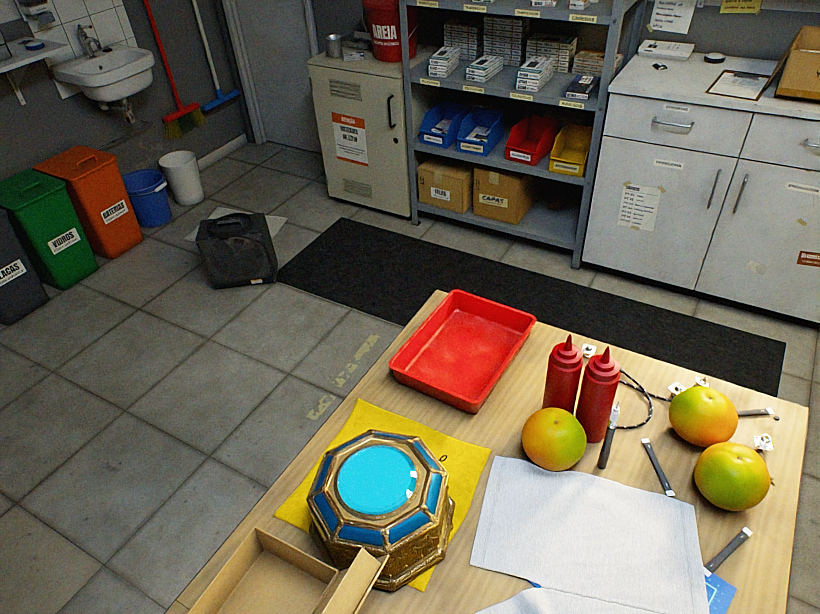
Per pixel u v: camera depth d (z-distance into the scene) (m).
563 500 0.958
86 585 1.831
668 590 0.847
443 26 2.907
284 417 2.278
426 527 0.836
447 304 1.287
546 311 2.647
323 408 2.300
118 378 2.483
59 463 2.177
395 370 1.134
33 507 2.046
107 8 3.037
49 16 2.723
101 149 3.234
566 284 2.781
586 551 0.894
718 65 2.323
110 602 1.788
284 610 0.856
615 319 2.585
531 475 0.998
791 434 1.038
